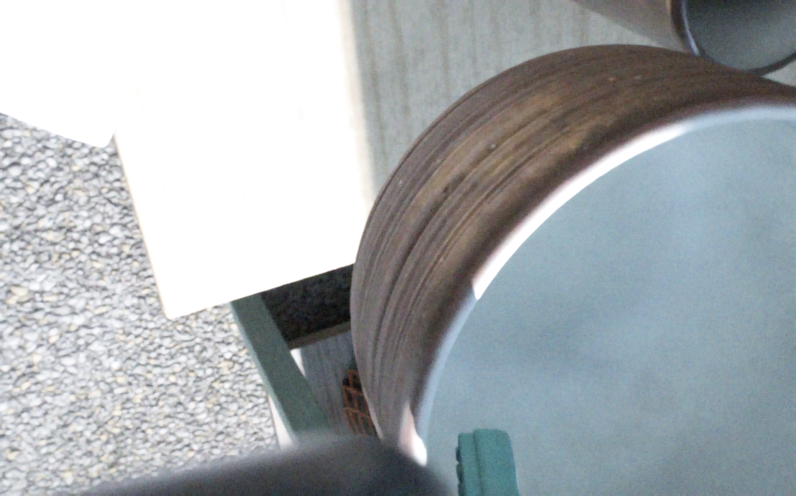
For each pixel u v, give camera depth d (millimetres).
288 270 528
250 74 467
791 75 603
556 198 161
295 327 1498
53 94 410
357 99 496
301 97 483
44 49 397
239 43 458
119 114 429
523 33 515
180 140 469
